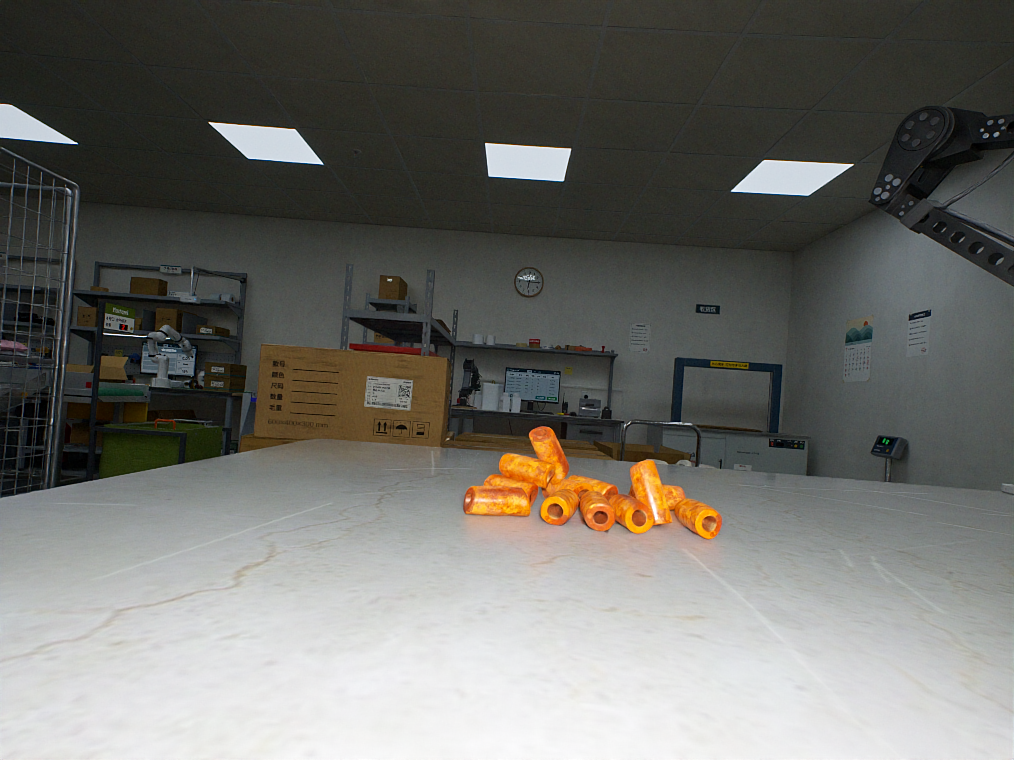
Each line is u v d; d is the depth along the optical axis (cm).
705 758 12.5
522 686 14.9
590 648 17.5
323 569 23.1
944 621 22.7
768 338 582.8
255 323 589.6
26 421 512.9
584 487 40.2
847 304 483.2
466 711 13.6
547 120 345.6
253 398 477.2
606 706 14.3
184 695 13.5
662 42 266.2
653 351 584.0
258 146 415.8
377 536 28.8
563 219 528.8
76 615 17.5
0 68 340.5
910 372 402.3
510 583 23.0
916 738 14.1
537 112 336.9
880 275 443.1
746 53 270.6
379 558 25.1
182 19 277.6
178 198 555.5
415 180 458.6
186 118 381.3
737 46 265.4
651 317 584.6
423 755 11.9
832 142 351.0
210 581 21.0
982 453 338.8
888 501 56.7
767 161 380.6
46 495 33.3
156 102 363.5
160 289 566.2
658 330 584.3
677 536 33.7
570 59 283.6
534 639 17.8
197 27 282.7
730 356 582.9
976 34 250.9
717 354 583.1
